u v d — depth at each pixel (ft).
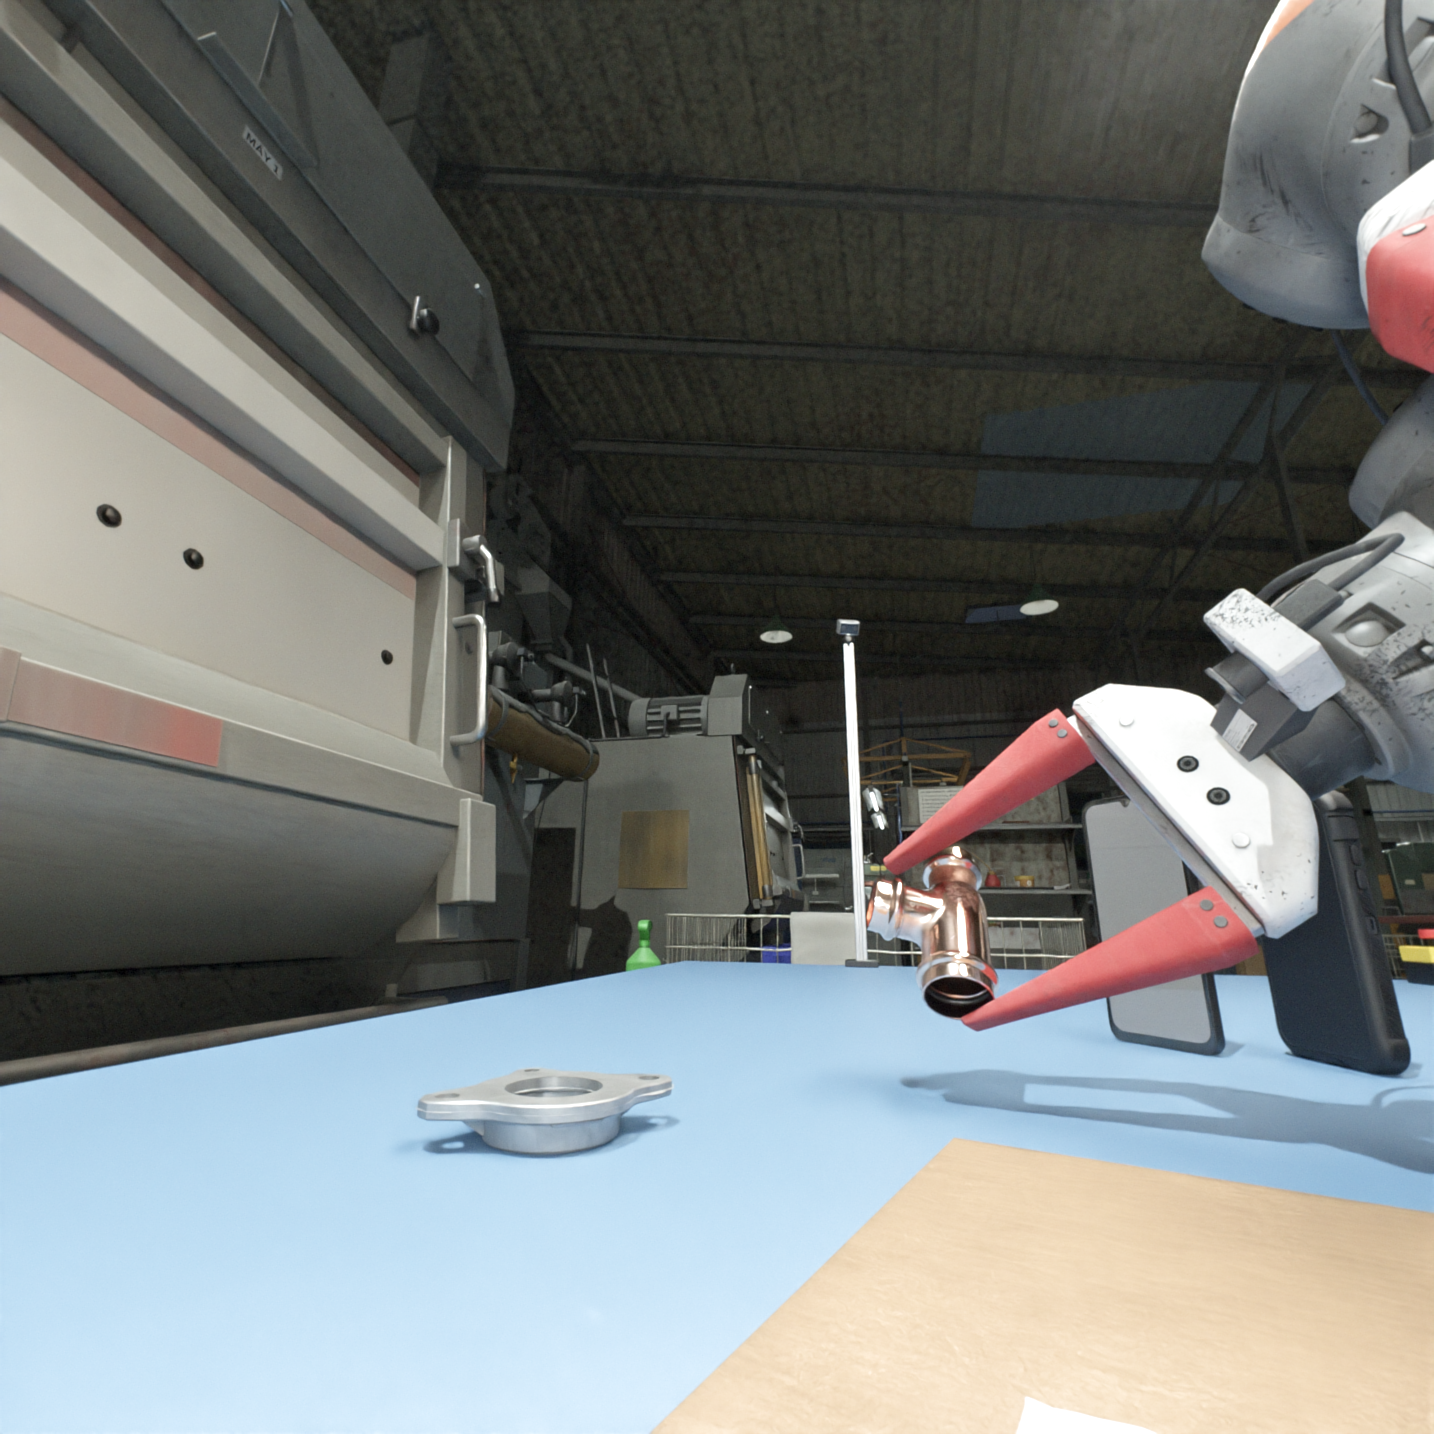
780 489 25.354
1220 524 22.542
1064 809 14.084
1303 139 0.936
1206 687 37.717
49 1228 0.593
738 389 20.917
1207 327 18.432
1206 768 0.986
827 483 25.004
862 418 21.876
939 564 30.129
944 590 31.058
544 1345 0.440
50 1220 0.609
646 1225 0.616
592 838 12.074
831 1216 0.641
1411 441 0.957
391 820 2.968
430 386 4.216
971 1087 1.159
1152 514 26.301
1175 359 19.338
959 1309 0.461
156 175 2.510
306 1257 0.549
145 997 2.714
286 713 2.655
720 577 31.027
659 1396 0.395
